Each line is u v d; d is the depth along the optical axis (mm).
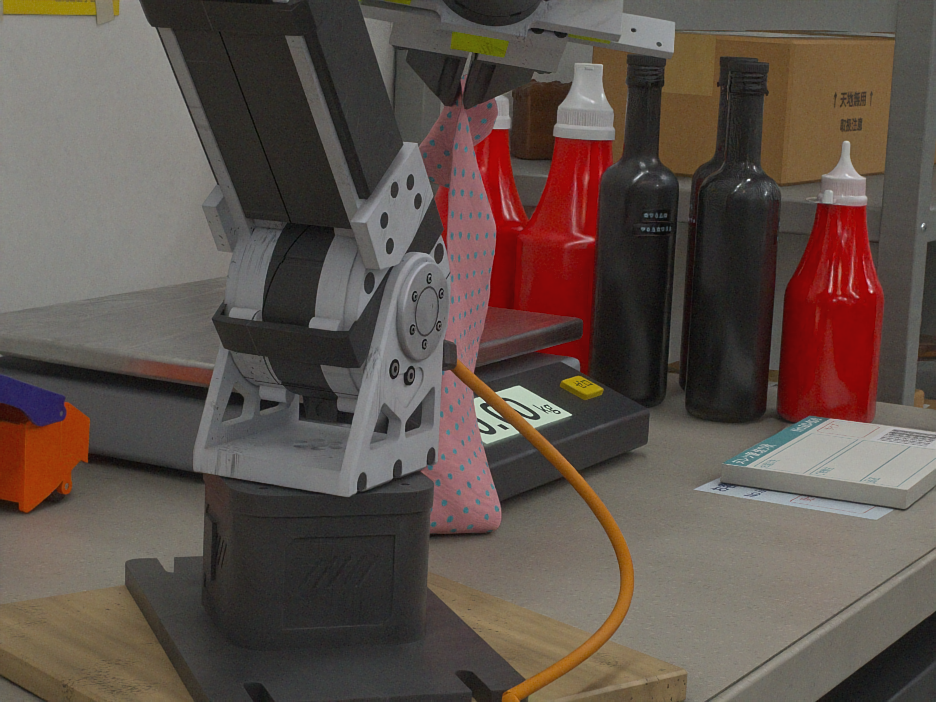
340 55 833
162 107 1595
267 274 897
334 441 934
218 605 920
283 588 888
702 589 1105
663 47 1141
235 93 851
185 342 1311
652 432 1487
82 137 1520
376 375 886
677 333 2488
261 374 917
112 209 1559
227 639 901
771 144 1811
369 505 892
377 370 886
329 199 873
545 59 1139
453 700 851
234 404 1260
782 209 1715
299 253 894
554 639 959
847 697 1165
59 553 1114
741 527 1236
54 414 1188
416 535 904
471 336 1226
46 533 1151
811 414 1526
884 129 1974
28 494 1187
